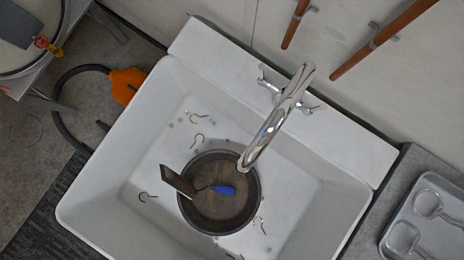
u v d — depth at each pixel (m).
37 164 1.630
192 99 1.077
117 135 0.792
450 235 0.729
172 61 0.793
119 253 0.763
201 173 1.044
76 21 1.242
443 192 0.737
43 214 1.599
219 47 0.774
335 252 0.729
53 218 1.600
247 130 1.061
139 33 1.644
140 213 1.042
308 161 0.901
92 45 1.684
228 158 1.024
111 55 1.679
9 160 1.633
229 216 1.031
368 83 0.622
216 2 0.717
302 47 0.655
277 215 1.040
